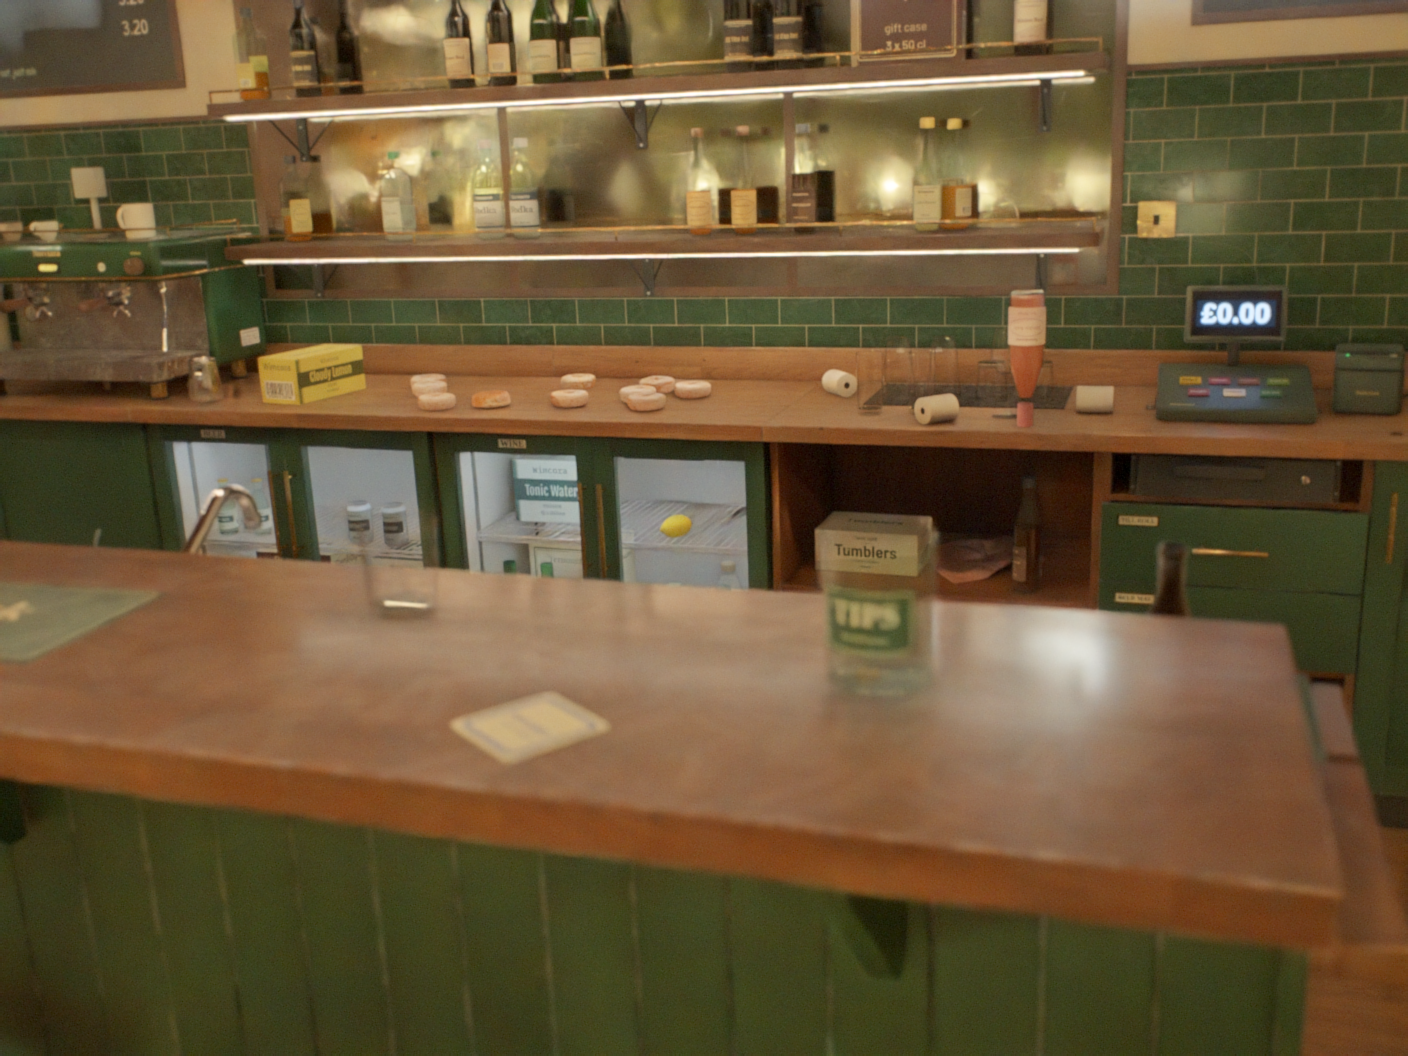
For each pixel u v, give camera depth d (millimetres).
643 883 1330
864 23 3317
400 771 1019
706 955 1328
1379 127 3177
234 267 4047
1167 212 3361
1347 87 3176
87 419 3799
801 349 3726
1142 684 1126
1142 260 3413
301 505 3702
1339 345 3148
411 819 1016
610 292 3877
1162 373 3199
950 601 3218
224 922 1518
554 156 3825
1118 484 3114
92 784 1110
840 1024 1301
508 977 1413
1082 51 3332
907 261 3594
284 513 3727
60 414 3824
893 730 1057
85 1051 1645
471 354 4045
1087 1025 1221
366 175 4023
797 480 3442
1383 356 3002
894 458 3729
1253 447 2856
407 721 1110
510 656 1245
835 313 3691
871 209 3589
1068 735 1036
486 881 1390
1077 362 3506
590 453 3391
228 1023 1557
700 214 3579
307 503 3700
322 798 1038
